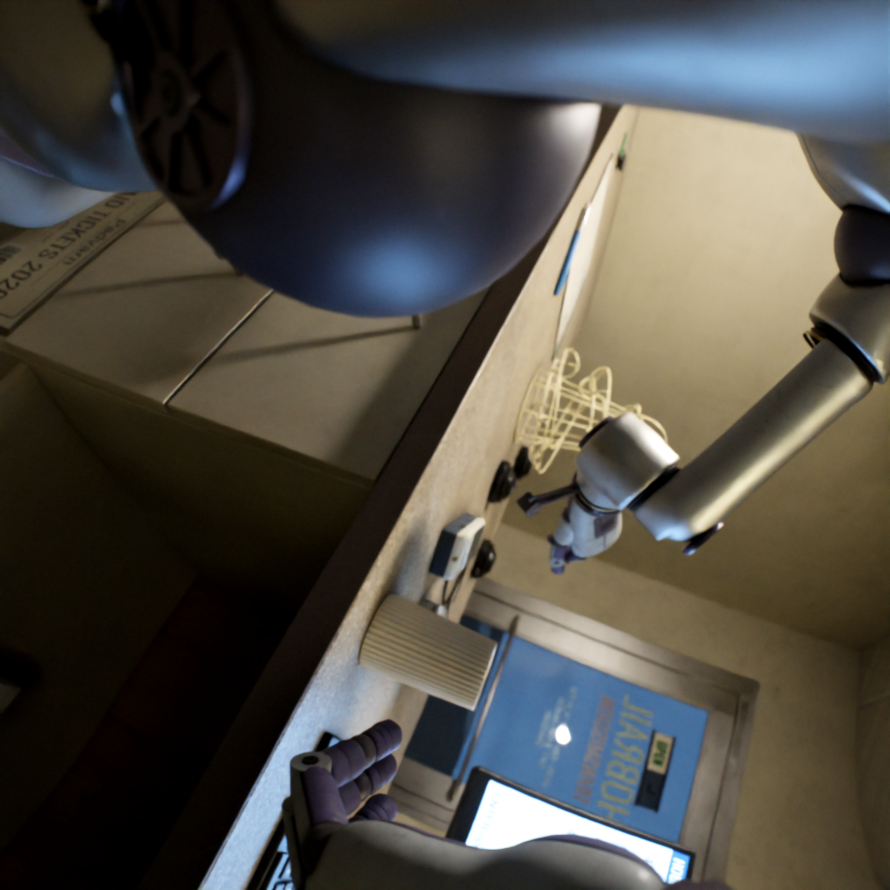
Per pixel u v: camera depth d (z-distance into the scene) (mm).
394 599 480
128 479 758
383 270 117
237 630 992
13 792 757
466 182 105
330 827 178
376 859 158
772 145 1118
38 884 766
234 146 95
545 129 107
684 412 1796
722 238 1327
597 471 505
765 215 1242
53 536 698
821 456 1710
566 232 765
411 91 92
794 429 436
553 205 128
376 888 153
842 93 59
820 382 422
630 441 492
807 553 2089
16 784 756
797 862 1982
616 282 1531
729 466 455
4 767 726
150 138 113
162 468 664
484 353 555
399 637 453
